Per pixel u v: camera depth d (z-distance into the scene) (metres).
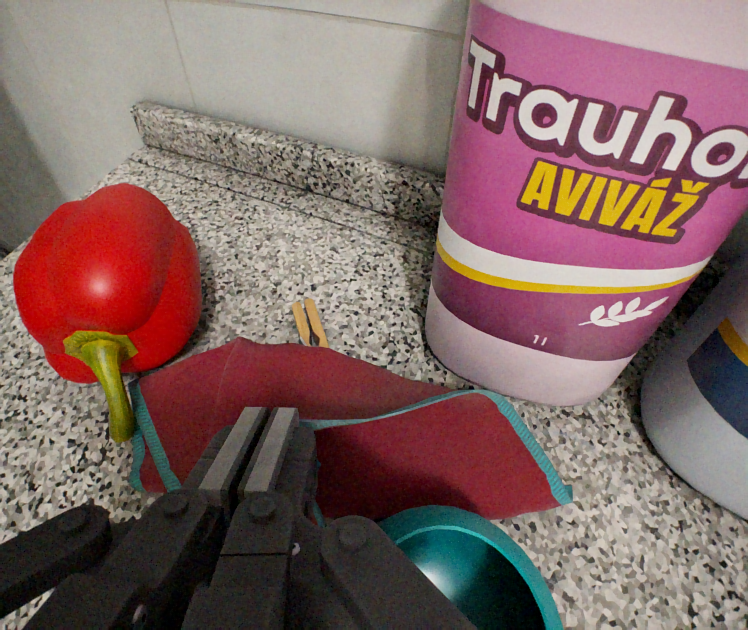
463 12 0.184
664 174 0.097
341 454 0.159
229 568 0.065
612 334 0.141
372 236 0.256
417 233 0.257
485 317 0.155
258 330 0.212
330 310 0.220
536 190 0.113
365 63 0.220
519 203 0.118
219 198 0.280
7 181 0.532
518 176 0.113
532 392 0.176
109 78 0.311
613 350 0.148
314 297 0.226
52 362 0.165
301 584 0.069
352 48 0.218
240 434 0.103
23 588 0.060
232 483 0.087
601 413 0.183
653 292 0.125
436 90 0.214
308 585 0.068
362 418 0.139
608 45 0.083
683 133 0.089
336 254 0.246
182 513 0.075
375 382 0.169
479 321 0.159
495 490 0.153
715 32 0.074
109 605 0.052
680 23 0.076
